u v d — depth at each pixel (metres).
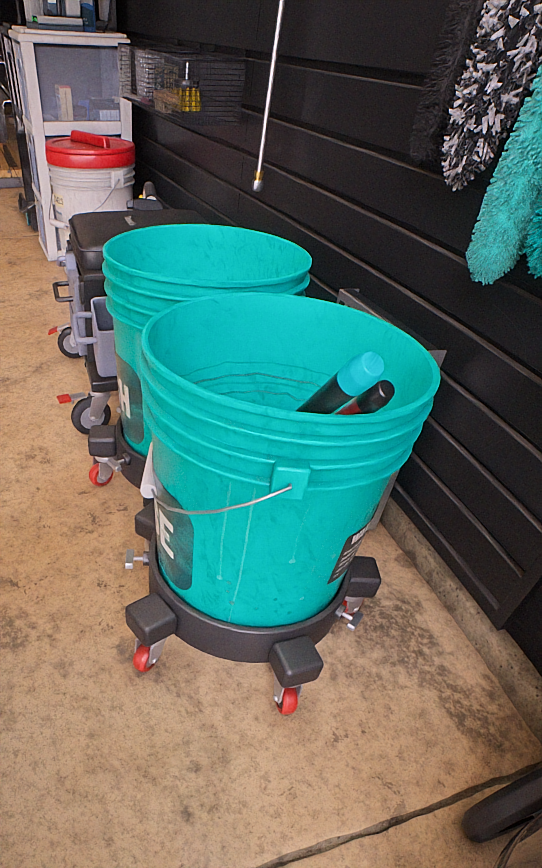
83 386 1.298
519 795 0.532
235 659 0.724
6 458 1.103
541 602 0.722
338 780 0.701
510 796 0.537
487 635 0.804
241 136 1.131
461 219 0.660
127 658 0.807
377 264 0.835
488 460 0.732
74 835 0.648
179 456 0.525
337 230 0.906
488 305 0.657
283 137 0.984
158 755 0.716
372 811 0.676
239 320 0.613
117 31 1.798
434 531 0.892
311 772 0.707
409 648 0.835
